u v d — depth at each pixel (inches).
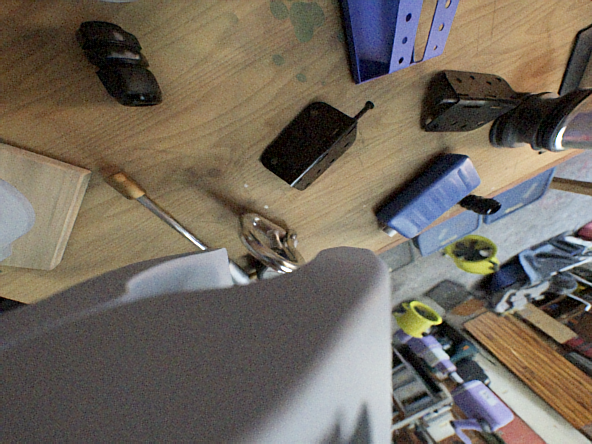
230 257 11.93
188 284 3.45
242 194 9.82
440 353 120.40
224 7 6.11
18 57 5.55
